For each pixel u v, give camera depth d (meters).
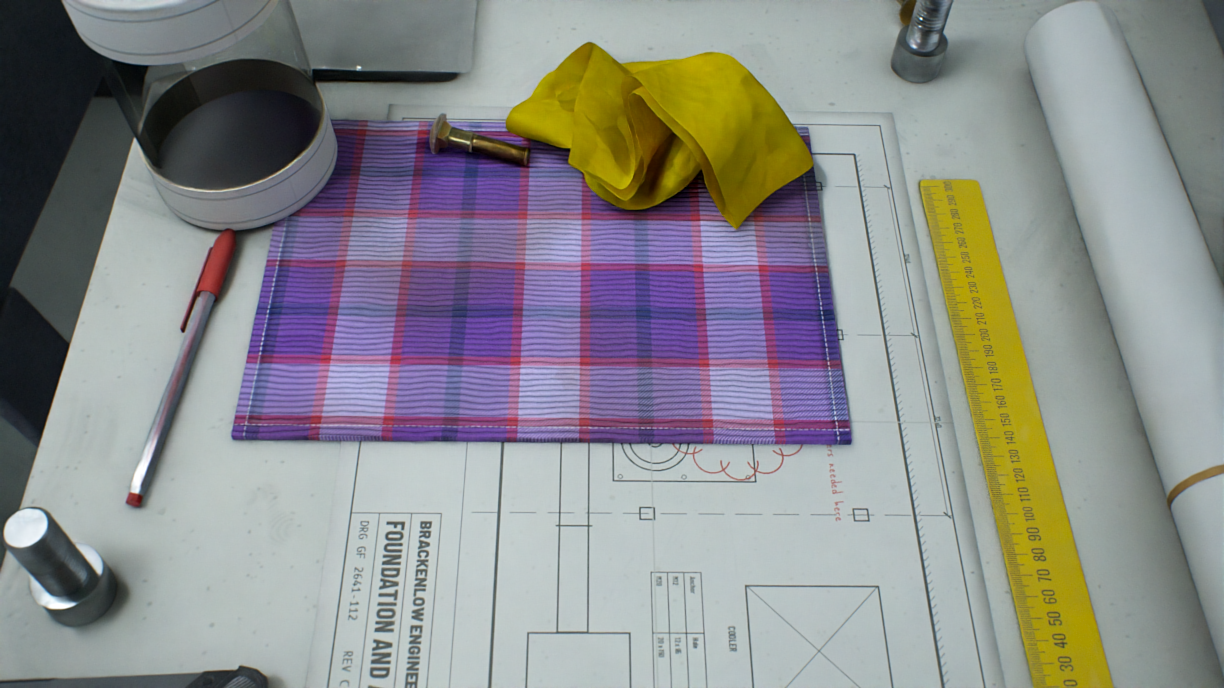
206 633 0.506
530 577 0.524
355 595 0.517
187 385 0.577
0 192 0.823
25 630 0.505
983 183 0.665
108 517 0.536
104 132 1.681
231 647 0.503
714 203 0.646
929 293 0.620
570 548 0.532
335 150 0.652
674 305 0.606
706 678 0.500
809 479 0.555
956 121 0.693
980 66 0.720
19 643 0.502
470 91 0.697
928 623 0.516
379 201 0.641
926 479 0.557
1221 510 0.505
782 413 0.571
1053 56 0.671
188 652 0.501
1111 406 0.583
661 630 0.511
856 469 0.559
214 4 0.521
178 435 0.561
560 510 0.543
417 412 0.566
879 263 0.630
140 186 0.649
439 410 0.567
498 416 0.566
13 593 0.514
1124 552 0.538
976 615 0.519
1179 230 0.583
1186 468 0.524
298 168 0.617
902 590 0.525
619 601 0.518
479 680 0.497
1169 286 0.565
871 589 0.525
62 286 1.525
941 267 0.626
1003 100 0.703
